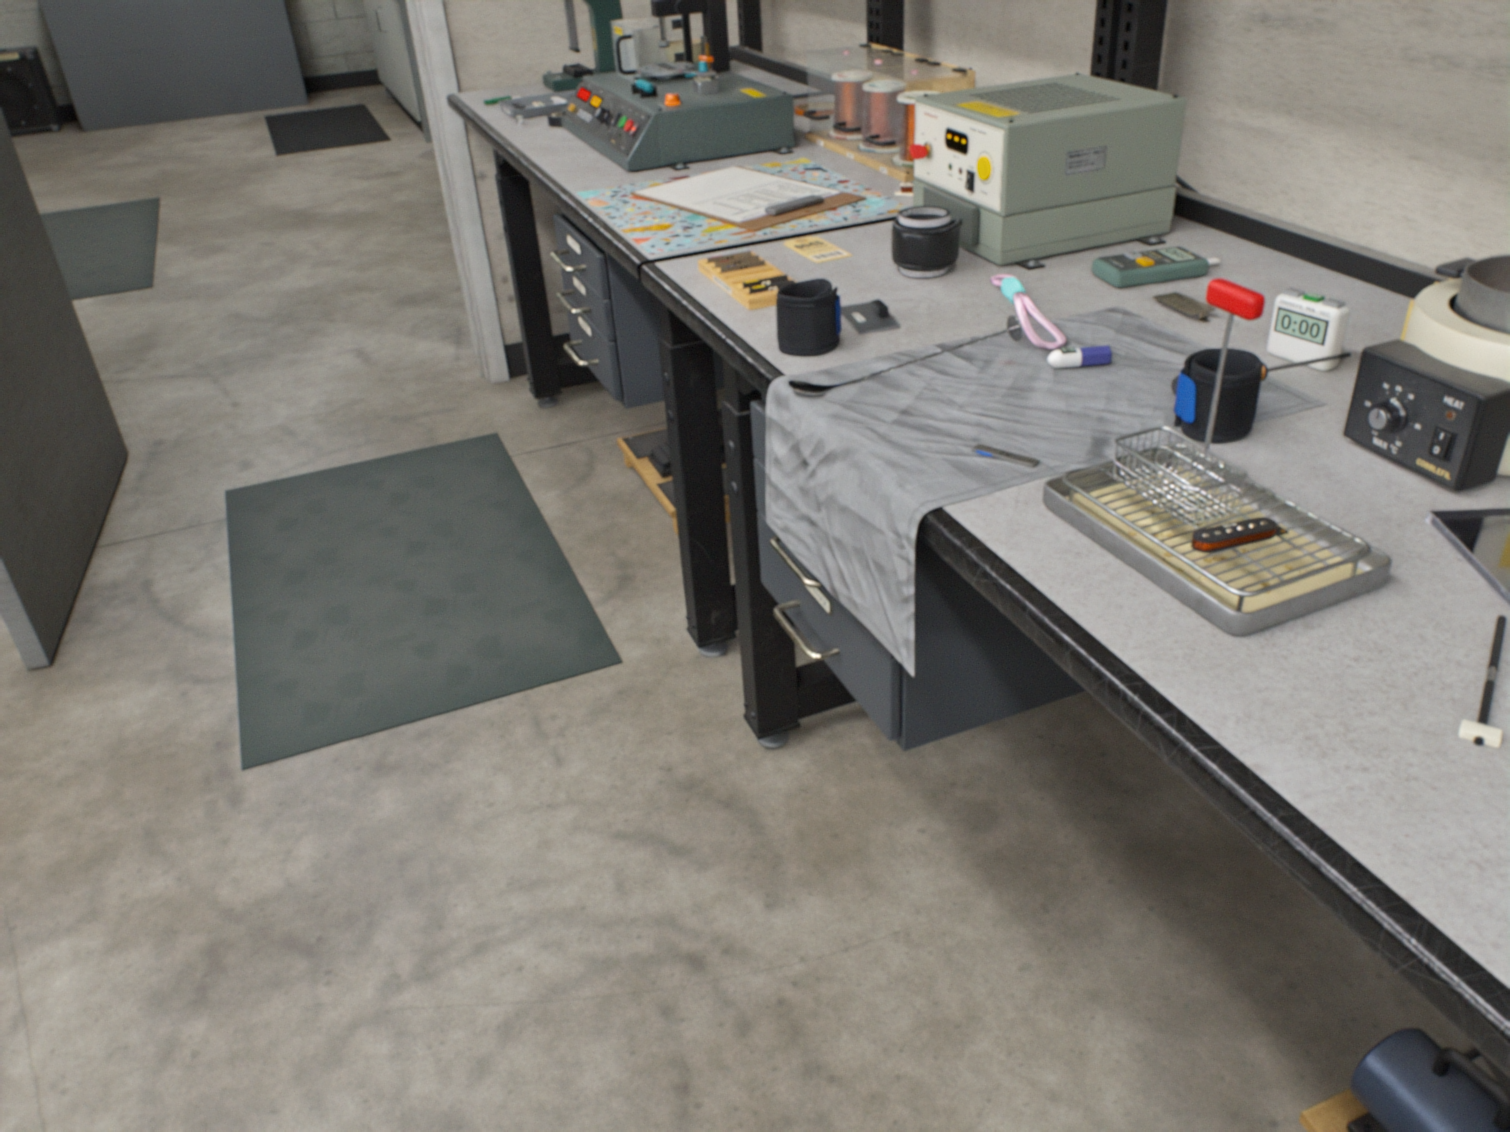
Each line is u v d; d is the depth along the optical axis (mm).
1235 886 1636
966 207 1538
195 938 1654
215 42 6899
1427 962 593
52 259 2732
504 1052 1471
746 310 1442
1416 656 796
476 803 1858
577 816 1821
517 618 2291
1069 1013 1477
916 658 1217
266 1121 1408
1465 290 993
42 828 1861
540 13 2928
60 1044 1516
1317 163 1632
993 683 1280
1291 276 1444
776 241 1699
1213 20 1742
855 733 1954
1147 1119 1352
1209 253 1534
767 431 1277
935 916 1618
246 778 1938
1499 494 972
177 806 1889
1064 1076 1403
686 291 1515
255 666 2200
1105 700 806
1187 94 1826
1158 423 1116
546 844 1774
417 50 2996
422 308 3893
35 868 1787
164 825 1853
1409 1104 1214
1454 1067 1228
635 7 3008
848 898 1654
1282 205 1707
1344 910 638
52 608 2300
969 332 1341
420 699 2088
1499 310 960
